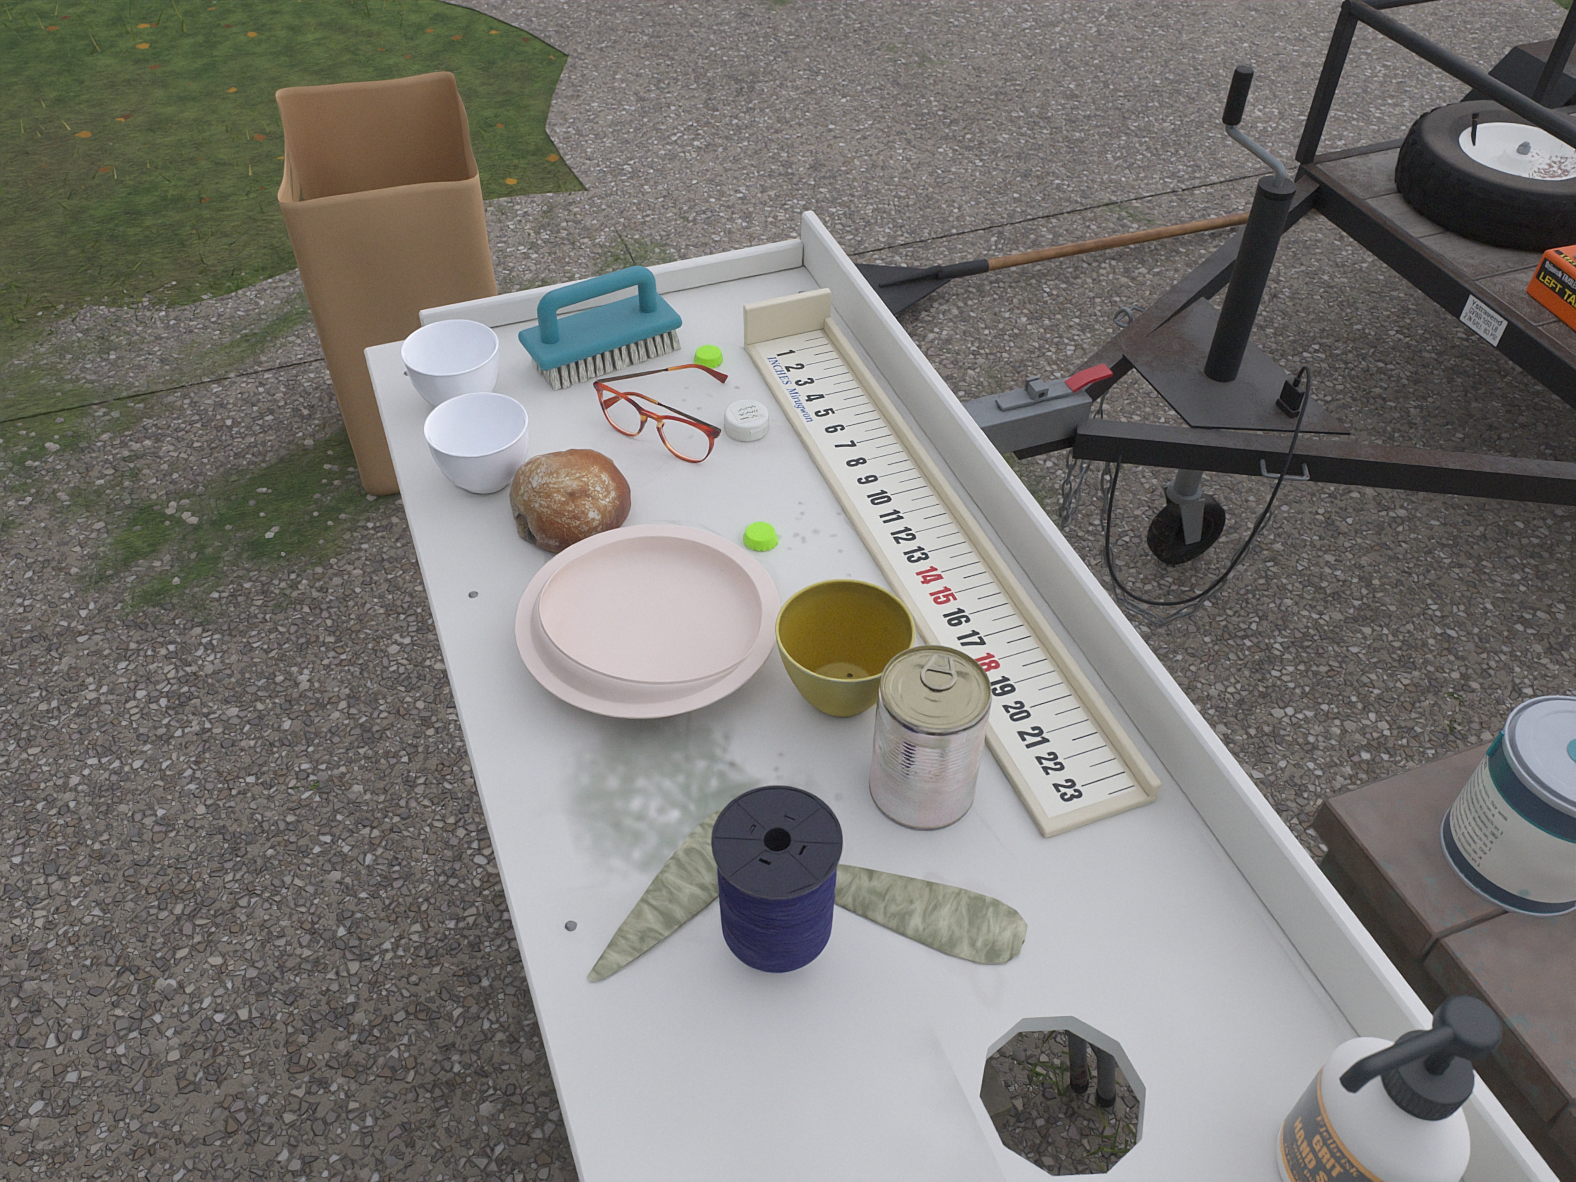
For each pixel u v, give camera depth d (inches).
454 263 85.63
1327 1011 31.52
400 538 94.20
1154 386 80.33
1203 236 125.26
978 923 32.93
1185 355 82.67
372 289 85.42
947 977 32.03
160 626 87.85
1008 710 37.58
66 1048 67.06
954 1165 28.84
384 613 88.95
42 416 103.61
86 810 77.27
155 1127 64.24
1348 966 30.67
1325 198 98.70
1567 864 35.06
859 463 45.29
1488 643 88.25
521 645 37.83
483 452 45.40
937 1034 30.99
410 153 96.04
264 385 106.83
